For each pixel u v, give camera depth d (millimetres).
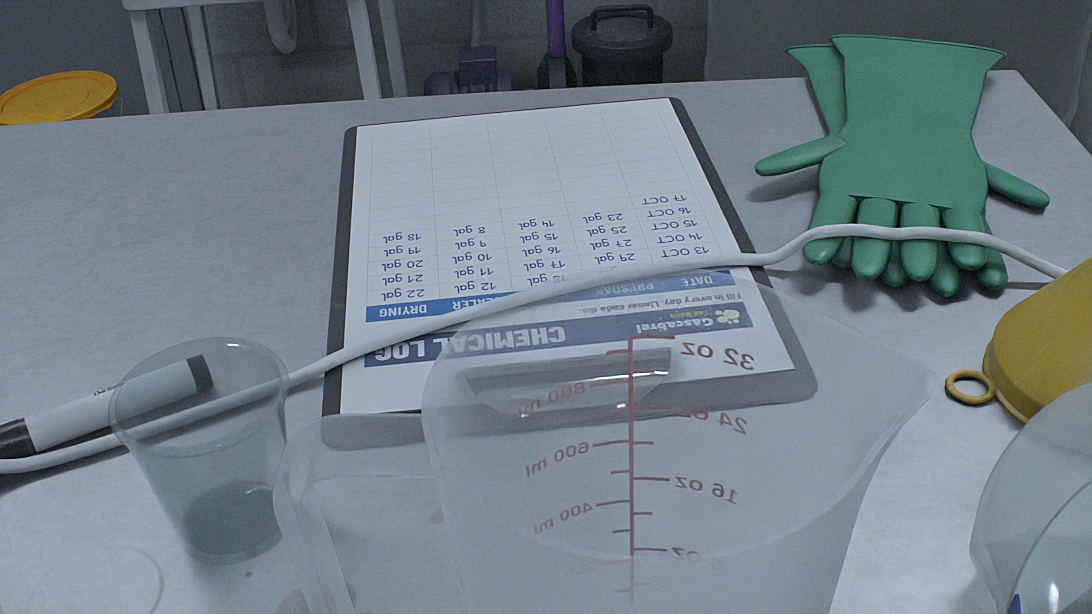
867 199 619
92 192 713
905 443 486
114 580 444
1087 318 472
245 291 610
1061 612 406
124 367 560
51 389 548
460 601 428
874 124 690
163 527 467
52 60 2728
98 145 769
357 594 433
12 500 484
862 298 575
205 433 515
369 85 2219
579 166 695
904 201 614
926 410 502
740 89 784
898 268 579
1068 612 405
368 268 613
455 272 606
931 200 613
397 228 646
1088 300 474
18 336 586
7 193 719
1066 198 645
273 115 790
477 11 2631
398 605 428
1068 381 473
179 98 2802
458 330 563
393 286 598
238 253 642
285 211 678
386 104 794
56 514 476
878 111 704
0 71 2741
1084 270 483
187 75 2744
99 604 434
